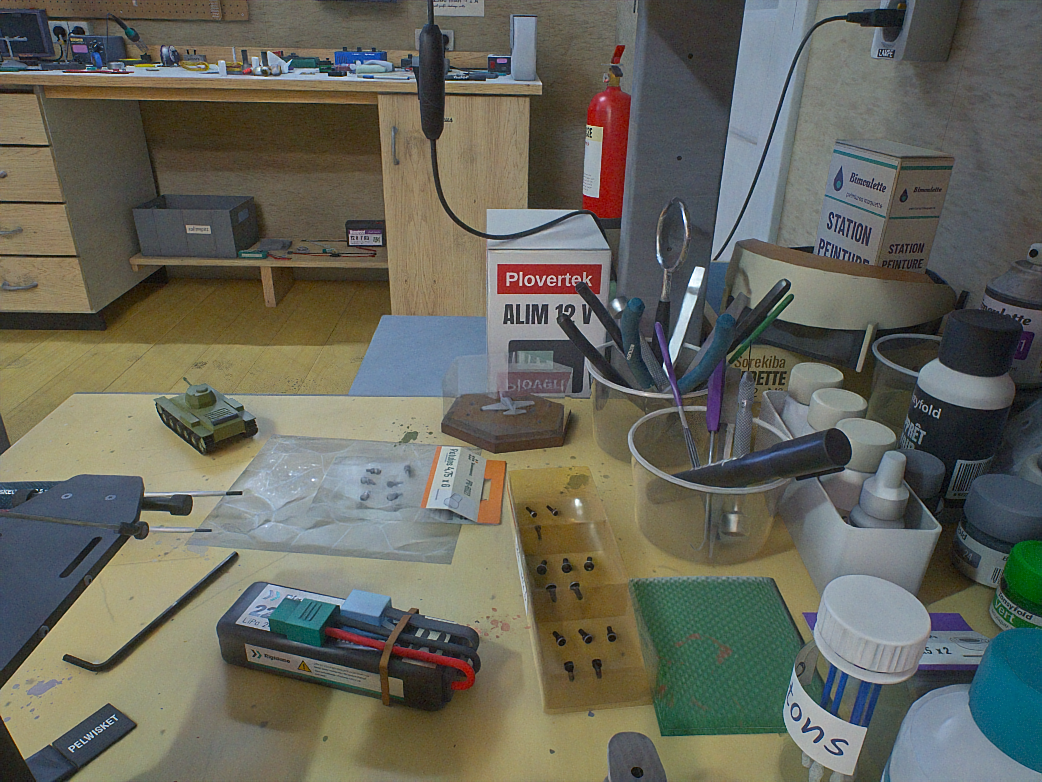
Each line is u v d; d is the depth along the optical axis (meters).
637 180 0.517
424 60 0.461
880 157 0.548
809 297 0.515
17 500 0.309
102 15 2.714
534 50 2.265
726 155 1.377
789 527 0.429
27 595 0.248
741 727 0.311
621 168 2.178
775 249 0.548
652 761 0.248
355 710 0.316
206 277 3.187
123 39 2.724
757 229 1.188
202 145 2.954
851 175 0.583
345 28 2.777
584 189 2.248
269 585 0.349
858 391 0.577
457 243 2.453
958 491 0.433
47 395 2.187
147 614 0.364
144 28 2.766
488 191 2.380
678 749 0.302
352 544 0.416
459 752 0.299
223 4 2.705
